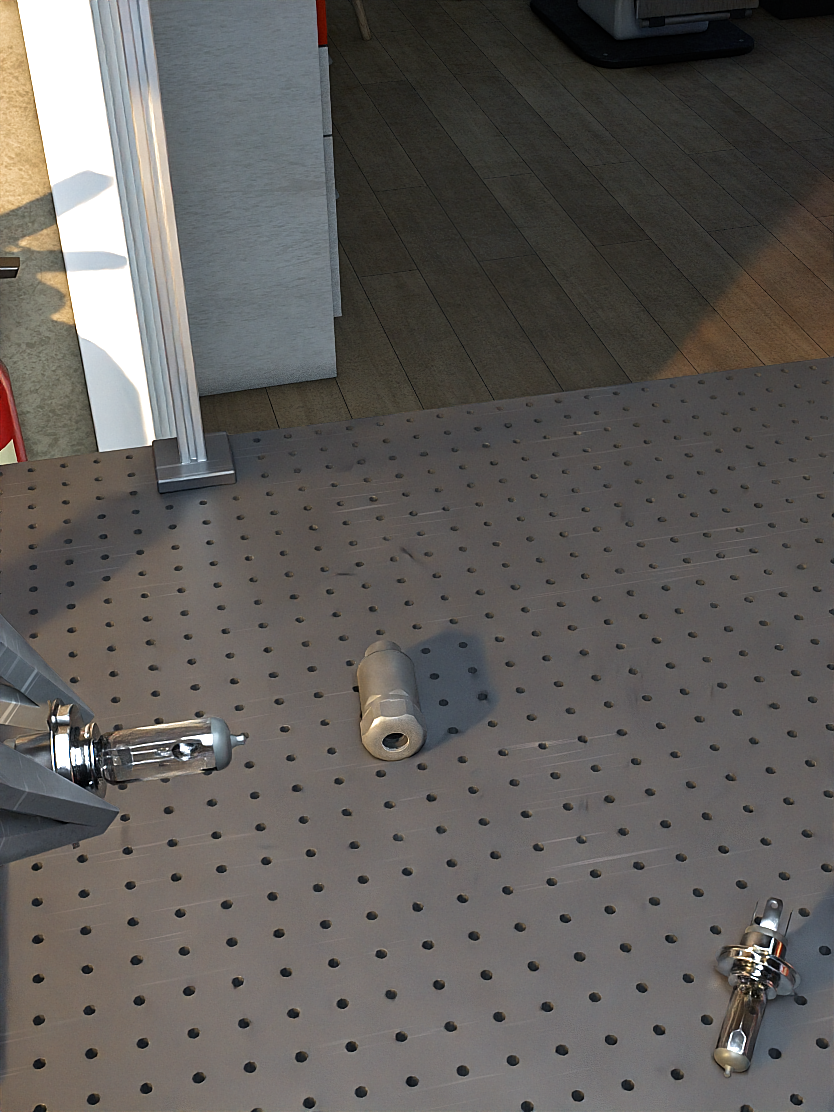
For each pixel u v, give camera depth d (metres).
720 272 3.172
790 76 4.157
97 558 1.018
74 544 1.032
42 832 0.422
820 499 1.064
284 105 2.480
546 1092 0.682
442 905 0.771
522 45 4.407
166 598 0.982
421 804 0.829
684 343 2.922
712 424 1.147
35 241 1.238
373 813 0.824
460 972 0.736
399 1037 0.712
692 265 3.201
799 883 0.779
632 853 0.797
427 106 4.006
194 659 0.932
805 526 1.037
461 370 2.848
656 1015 0.715
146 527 1.047
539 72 4.213
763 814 0.819
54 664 0.929
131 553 1.023
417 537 1.033
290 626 0.956
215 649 0.939
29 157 1.193
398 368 2.858
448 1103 0.678
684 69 4.216
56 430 1.353
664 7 4.064
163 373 1.518
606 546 1.021
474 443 1.130
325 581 0.994
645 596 0.976
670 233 3.334
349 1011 0.719
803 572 0.995
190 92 2.426
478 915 0.765
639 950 0.746
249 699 0.901
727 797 0.830
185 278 2.626
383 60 4.316
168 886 0.783
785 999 0.721
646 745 0.864
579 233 3.340
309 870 0.791
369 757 0.859
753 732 0.871
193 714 0.891
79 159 1.191
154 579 0.998
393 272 3.194
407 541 1.029
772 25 4.527
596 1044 0.702
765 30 4.489
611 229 3.355
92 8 1.136
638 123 3.882
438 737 0.872
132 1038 0.708
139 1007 0.722
